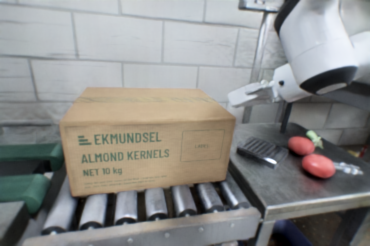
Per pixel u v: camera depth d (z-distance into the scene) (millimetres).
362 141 1693
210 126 489
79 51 971
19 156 603
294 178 607
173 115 478
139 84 1097
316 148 799
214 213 471
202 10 1025
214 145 514
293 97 467
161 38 1034
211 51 1117
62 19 909
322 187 578
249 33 1125
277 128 959
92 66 1009
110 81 1056
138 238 417
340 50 324
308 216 1287
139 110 492
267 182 580
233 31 1102
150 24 996
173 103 563
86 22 932
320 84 346
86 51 977
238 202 504
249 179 586
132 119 438
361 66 356
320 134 1551
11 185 493
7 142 679
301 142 718
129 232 410
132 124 439
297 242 906
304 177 615
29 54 930
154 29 1009
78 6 904
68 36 938
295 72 375
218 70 1166
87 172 456
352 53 328
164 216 464
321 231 1189
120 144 450
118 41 993
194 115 489
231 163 671
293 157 721
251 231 495
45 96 1013
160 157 488
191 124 474
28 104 1010
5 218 416
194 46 1085
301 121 1459
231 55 1151
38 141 700
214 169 545
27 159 608
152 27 1004
